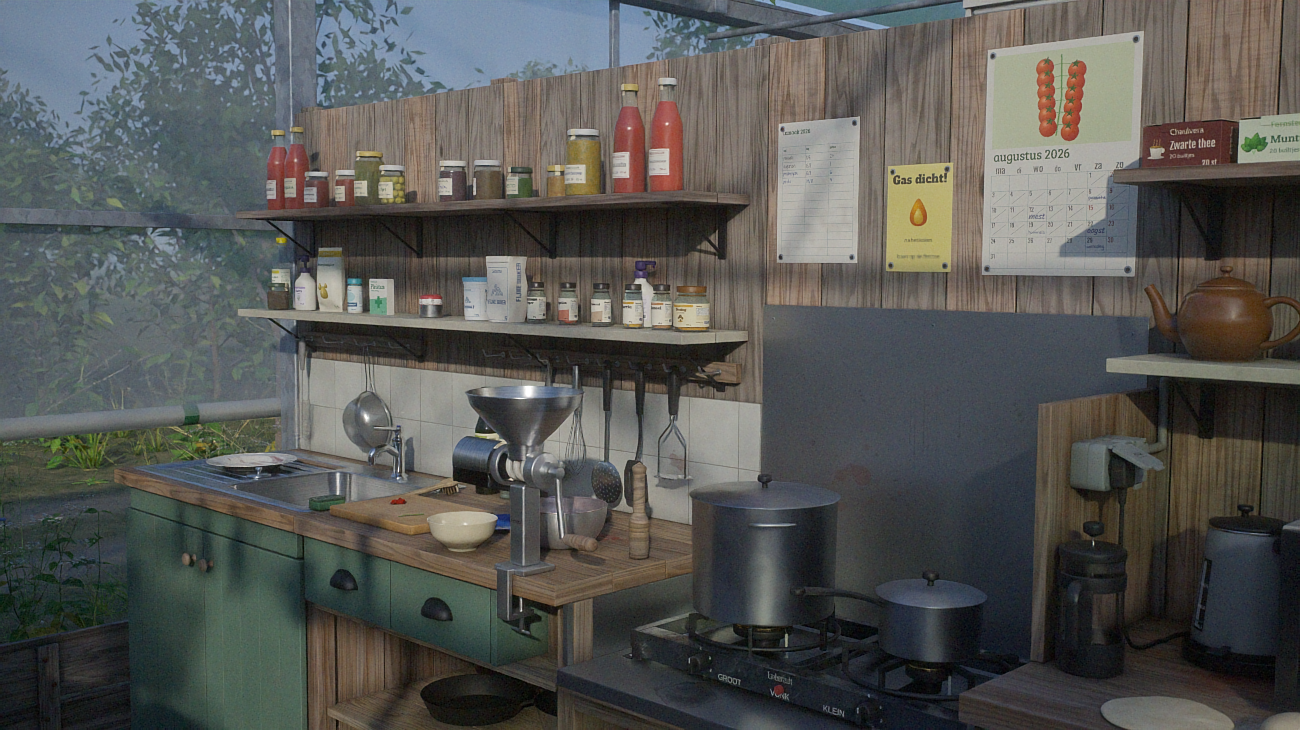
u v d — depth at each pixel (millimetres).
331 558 3001
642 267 2976
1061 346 2336
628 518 3073
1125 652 2028
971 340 2463
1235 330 1962
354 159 3891
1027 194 2368
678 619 2557
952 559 2518
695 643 2395
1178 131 2032
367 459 3914
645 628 2491
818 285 2711
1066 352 2330
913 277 2549
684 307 2768
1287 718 1602
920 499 2562
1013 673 1919
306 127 4068
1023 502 2406
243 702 3335
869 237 2616
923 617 2139
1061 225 2325
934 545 2545
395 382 3789
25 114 13967
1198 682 1883
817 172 2695
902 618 2159
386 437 3798
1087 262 2295
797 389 2761
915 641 2149
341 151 3937
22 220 3677
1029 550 2402
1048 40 2325
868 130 2603
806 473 2757
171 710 3630
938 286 2510
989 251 2429
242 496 3322
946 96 2476
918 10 6555
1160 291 2208
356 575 2931
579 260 3222
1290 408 2072
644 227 3057
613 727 2574
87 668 3910
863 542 2663
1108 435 2067
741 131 2834
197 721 3522
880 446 2621
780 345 2787
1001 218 2408
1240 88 2099
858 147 2622
